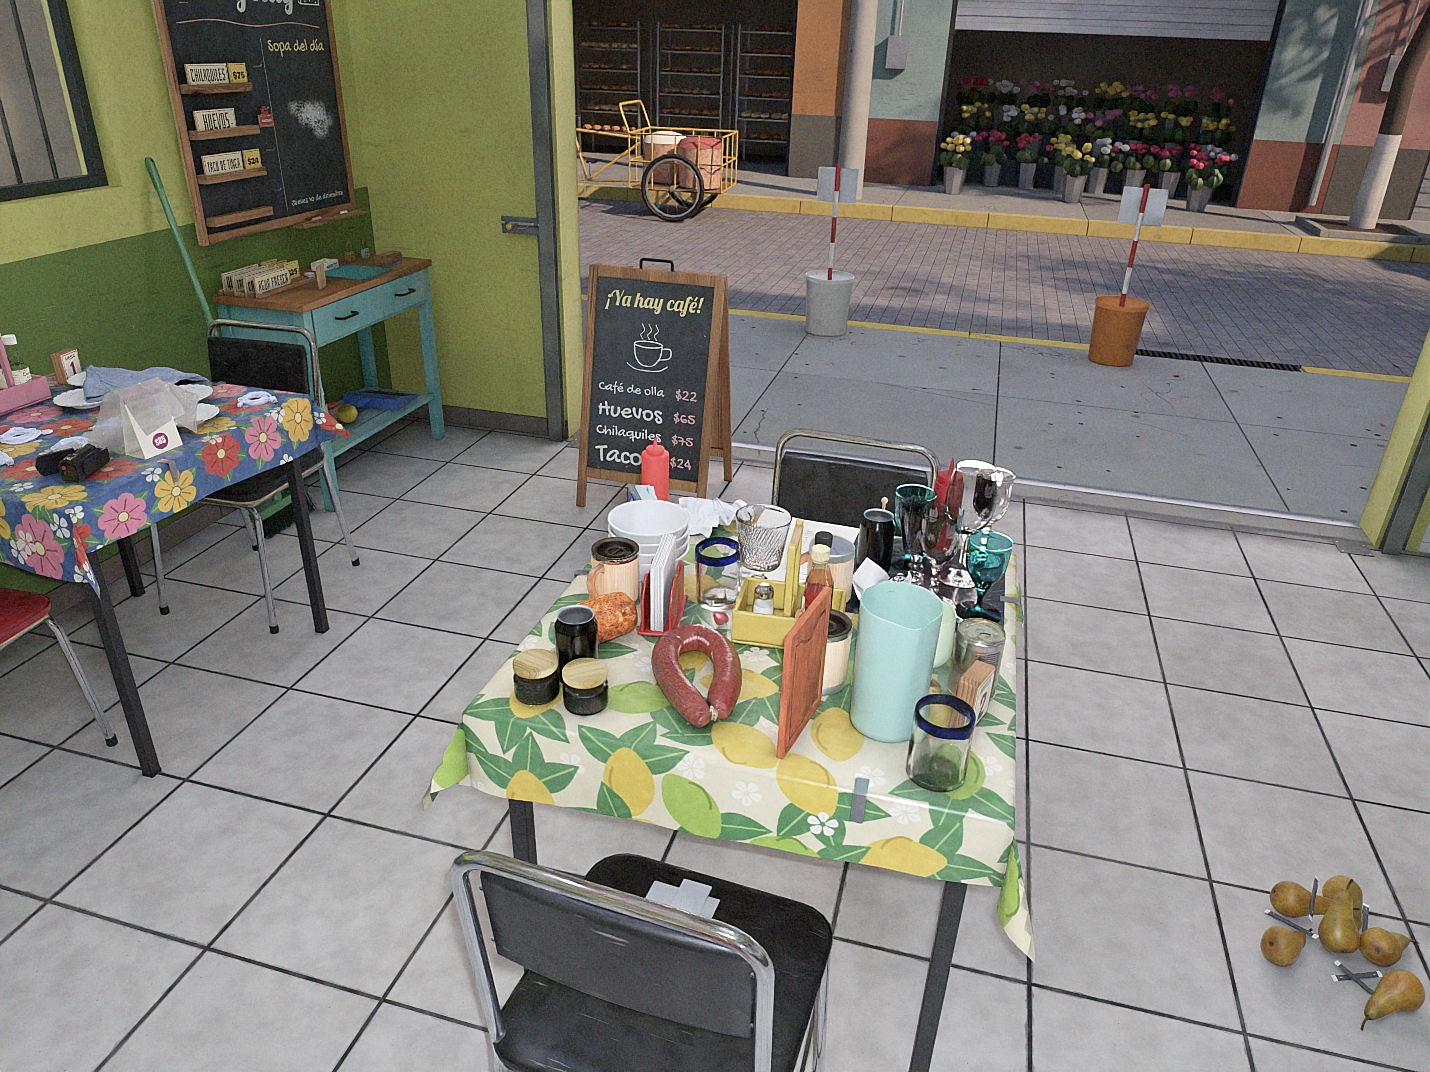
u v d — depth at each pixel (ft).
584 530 11.985
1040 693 9.224
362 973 6.248
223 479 7.900
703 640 5.184
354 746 8.239
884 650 4.404
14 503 6.660
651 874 5.120
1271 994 6.301
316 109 12.432
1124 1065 5.830
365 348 14.142
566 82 12.847
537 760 4.746
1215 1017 6.139
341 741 8.291
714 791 4.525
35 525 6.676
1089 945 6.620
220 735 8.308
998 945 6.600
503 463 13.780
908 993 6.243
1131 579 11.288
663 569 5.231
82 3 9.169
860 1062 5.805
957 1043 5.934
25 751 8.037
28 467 7.179
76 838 7.196
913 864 4.377
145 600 10.217
